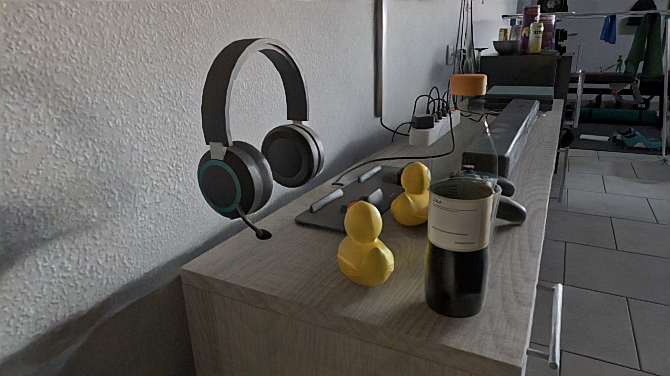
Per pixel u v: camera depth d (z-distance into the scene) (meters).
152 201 0.562
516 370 0.362
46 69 0.428
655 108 4.448
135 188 0.537
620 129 3.583
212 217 0.666
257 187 0.446
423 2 1.446
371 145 1.196
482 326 0.412
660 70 2.276
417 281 0.493
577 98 2.018
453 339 0.396
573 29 4.593
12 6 0.395
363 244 0.483
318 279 0.503
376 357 0.431
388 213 0.689
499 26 2.963
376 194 0.672
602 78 3.625
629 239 1.673
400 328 0.413
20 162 0.417
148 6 0.522
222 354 0.550
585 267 1.481
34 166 0.429
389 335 0.415
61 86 0.443
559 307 0.636
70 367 0.489
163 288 0.596
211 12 0.613
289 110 0.573
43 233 0.445
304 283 0.496
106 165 0.498
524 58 2.042
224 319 0.527
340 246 0.507
